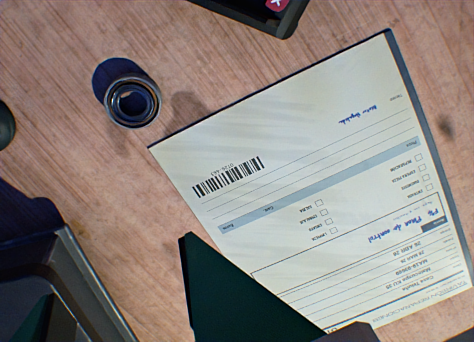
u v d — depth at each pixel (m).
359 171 0.298
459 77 0.269
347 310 0.356
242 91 0.275
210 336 0.082
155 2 0.250
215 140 0.288
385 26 0.256
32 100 0.276
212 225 0.317
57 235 0.305
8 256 0.302
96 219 0.316
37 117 0.281
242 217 0.314
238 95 0.276
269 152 0.292
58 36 0.258
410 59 0.265
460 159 0.296
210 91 0.274
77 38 0.259
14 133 0.282
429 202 0.310
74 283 0.307
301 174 0.299
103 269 0.337
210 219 0.315
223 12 0.225
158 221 0.317
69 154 0.293
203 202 0.309
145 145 0.290
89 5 0.250
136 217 0.315
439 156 0.294
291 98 0.275
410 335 0.374
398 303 0.354
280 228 0.318
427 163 0.296
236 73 0.269
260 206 0.310
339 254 0.330
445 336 0.377
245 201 0.308
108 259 0.332
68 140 0.289
